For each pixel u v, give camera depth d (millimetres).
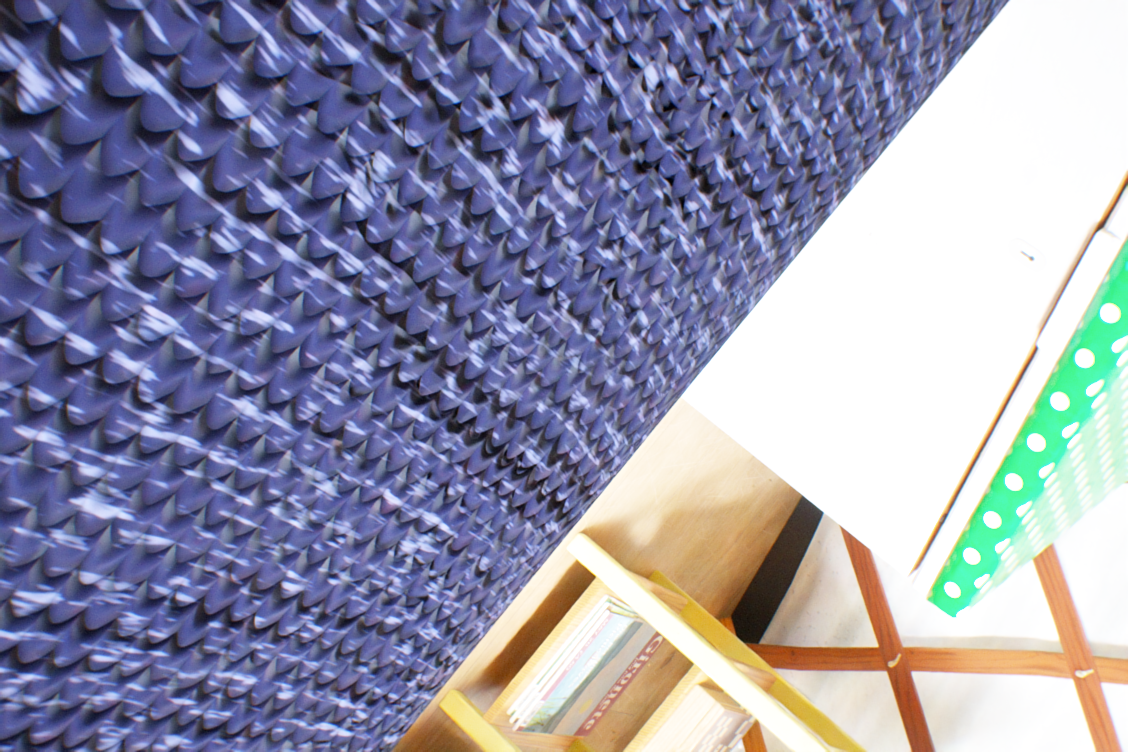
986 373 1679
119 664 395
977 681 2750
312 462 402
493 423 459
